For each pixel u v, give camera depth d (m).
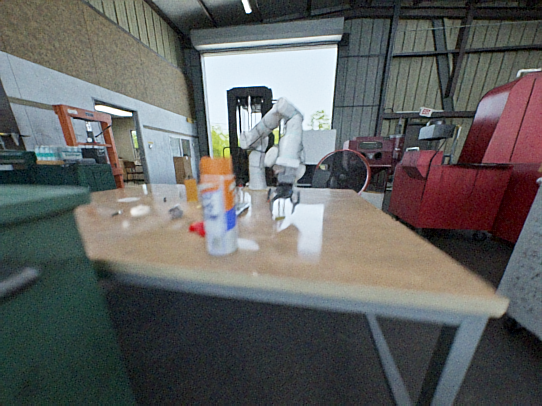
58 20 3.032
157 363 0.920
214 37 5.648
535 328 0.906
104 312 0.434
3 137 2.516
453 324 0.395
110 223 0.735
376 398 0.789
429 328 1.117
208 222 0.477
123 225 0.714
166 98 5.474
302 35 5.399
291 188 0.831
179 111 6.069
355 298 0.389
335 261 0.470
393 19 5.339
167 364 0.915
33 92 2.797
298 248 0.537
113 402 0.465
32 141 2.809
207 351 0.978
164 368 0.898
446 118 5.999
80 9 3.318
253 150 1.470
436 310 0.377
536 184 1.895
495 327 1.125
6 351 0.288
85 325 0.396
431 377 0.452
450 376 0.416
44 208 0.309
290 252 0.514
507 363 0.927
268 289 0.430
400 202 2.686
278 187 0.830
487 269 1.718
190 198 1.113
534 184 1.911
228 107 3.224
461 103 5.839
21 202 0.283
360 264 0.457
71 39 3.210
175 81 5.821
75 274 0.374
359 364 0.919
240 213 0.828
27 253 0.306
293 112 1.107
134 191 1.437
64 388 0.364
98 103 5.400
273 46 5.859
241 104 3.321
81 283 0.385
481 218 2.185
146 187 1.635
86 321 0.397
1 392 0.285
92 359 0.412
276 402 0.775
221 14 5.568
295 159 0.842
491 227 2.198
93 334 0.412
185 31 6.148
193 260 0.472
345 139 6.560
